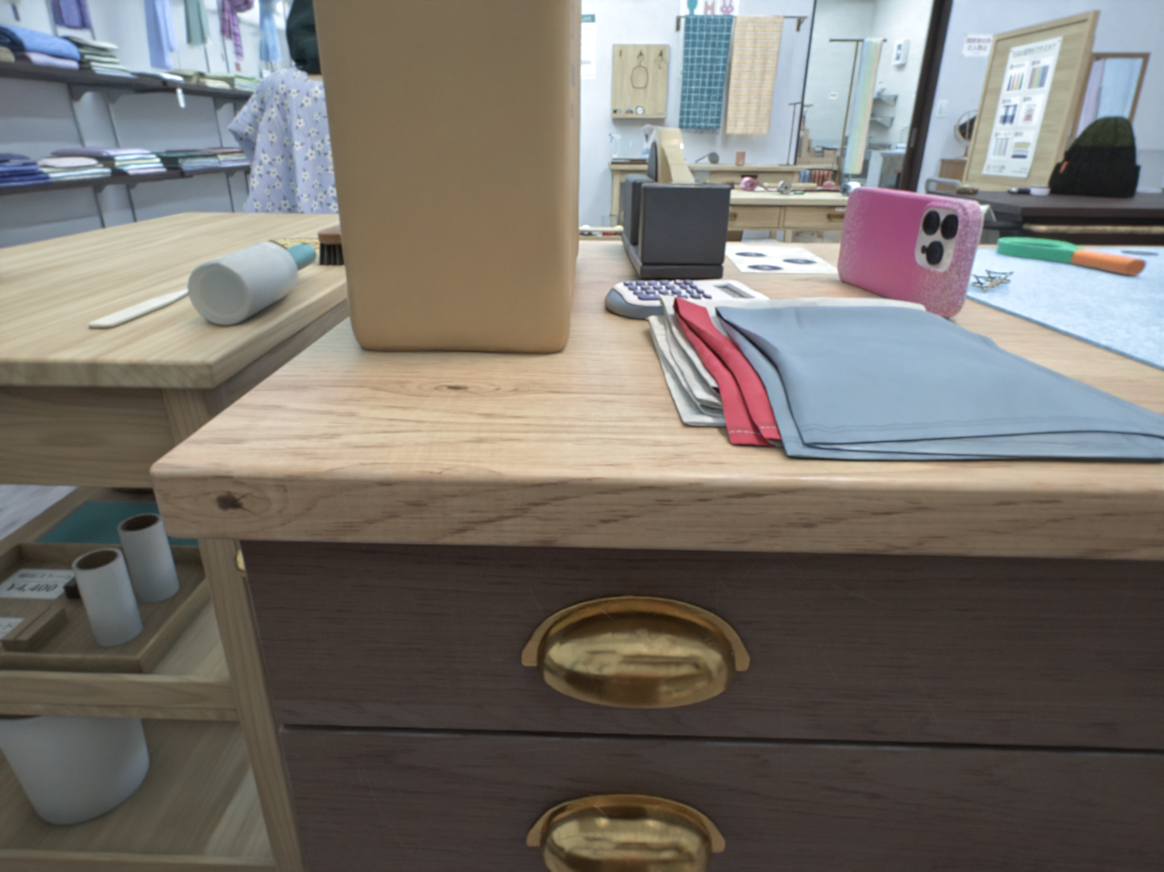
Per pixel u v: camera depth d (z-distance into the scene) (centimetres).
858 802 35.3
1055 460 26.7
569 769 35.0
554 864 35.2
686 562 30.0
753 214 332.7
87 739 85.4
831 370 31.0
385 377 35.0
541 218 35.8
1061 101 315.3
